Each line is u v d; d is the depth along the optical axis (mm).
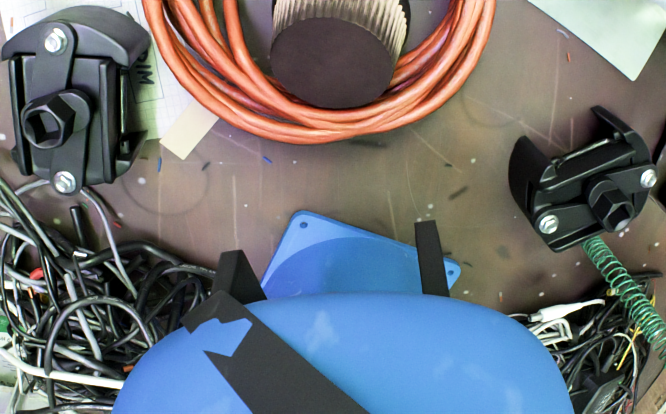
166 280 333
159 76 261
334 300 64
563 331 340
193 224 315
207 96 229
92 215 305
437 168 307
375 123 242
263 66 264
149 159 288
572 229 291
